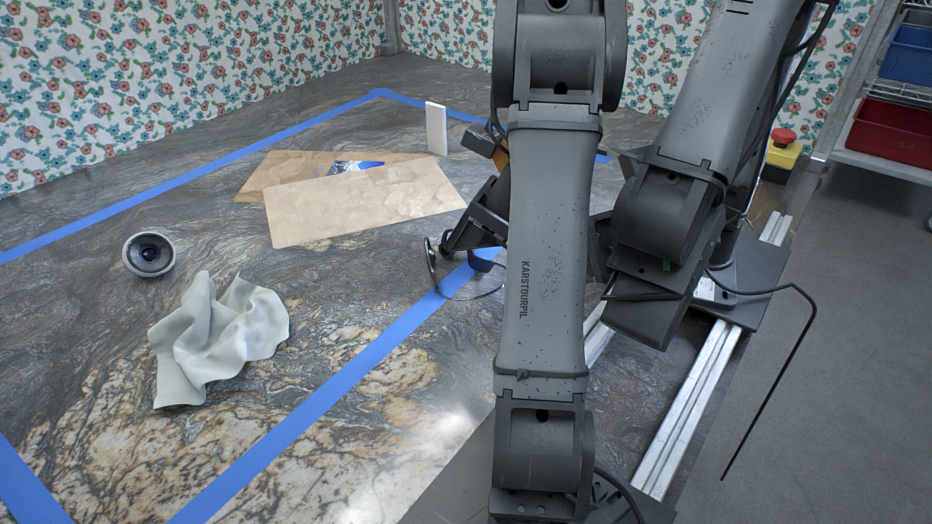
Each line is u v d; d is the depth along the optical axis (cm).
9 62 82.5
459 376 60.8
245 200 88.1
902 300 206.4
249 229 82.1
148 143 103.9
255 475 51.1
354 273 74.4
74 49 88.6
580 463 34.2
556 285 34.9
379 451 53.4
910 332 193.2
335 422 55.9
